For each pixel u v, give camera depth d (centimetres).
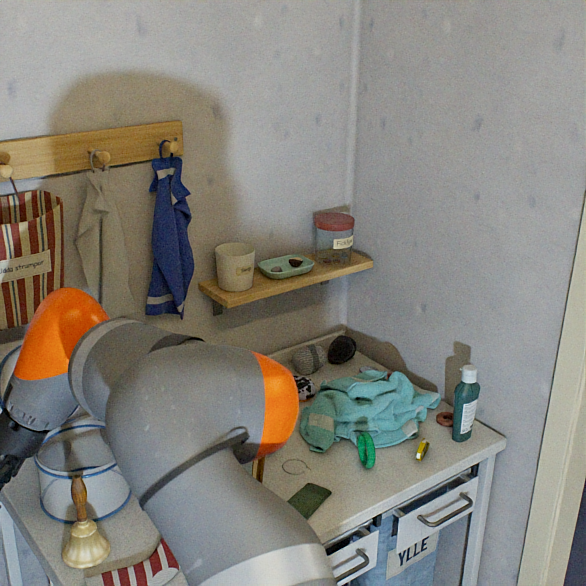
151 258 166.5
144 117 154.5
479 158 159.1
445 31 158.5
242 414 79.9
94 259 158.5
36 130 142.5
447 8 156.7
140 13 146.9
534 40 142.5
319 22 172.0
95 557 132.9
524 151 149.9
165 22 150.4
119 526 141.7
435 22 160.0
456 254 170.3
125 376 79.0
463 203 165.3
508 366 165.8
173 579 130.1
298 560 71.7
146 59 150.7
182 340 93.8
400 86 172.1
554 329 154.0
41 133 143.3
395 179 180.2
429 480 156.5
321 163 186.0
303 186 185.1
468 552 184.8
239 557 70.9
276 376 84.3
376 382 172.9
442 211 170.7
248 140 171.2
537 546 169.6
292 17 167.3
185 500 73.2
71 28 140.1
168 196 157.0
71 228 153.2
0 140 139.3
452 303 174.8
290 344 200.2
